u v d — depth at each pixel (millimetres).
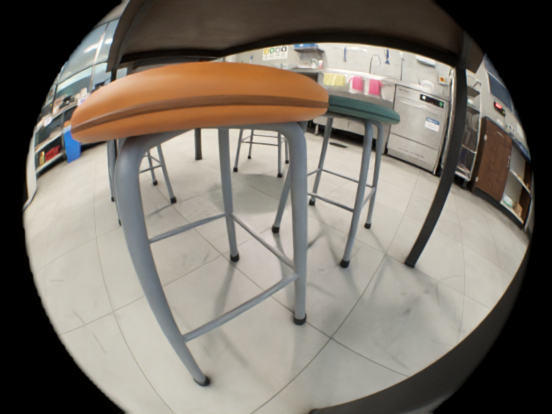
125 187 120
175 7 253
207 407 215
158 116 88
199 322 403
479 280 481
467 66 251
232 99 99
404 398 55
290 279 328
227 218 495
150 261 153
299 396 265
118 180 117
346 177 772
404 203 1046
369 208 758
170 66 87
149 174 1126
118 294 401
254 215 826
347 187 1155
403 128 1788
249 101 105
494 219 999
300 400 256
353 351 359
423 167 1832
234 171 1221
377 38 419
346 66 2435
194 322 400
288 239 712
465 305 401
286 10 365
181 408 191
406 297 488
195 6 283
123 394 142
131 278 465
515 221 972
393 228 813
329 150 1906
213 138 2029
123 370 213
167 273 516
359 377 294
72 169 1232
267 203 918
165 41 525
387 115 426
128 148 119
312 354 359
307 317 448
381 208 967
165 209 803
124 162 117
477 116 1365
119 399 112
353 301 491
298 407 240
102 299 363
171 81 82
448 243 721
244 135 2214
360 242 720
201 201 888
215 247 642
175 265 548
